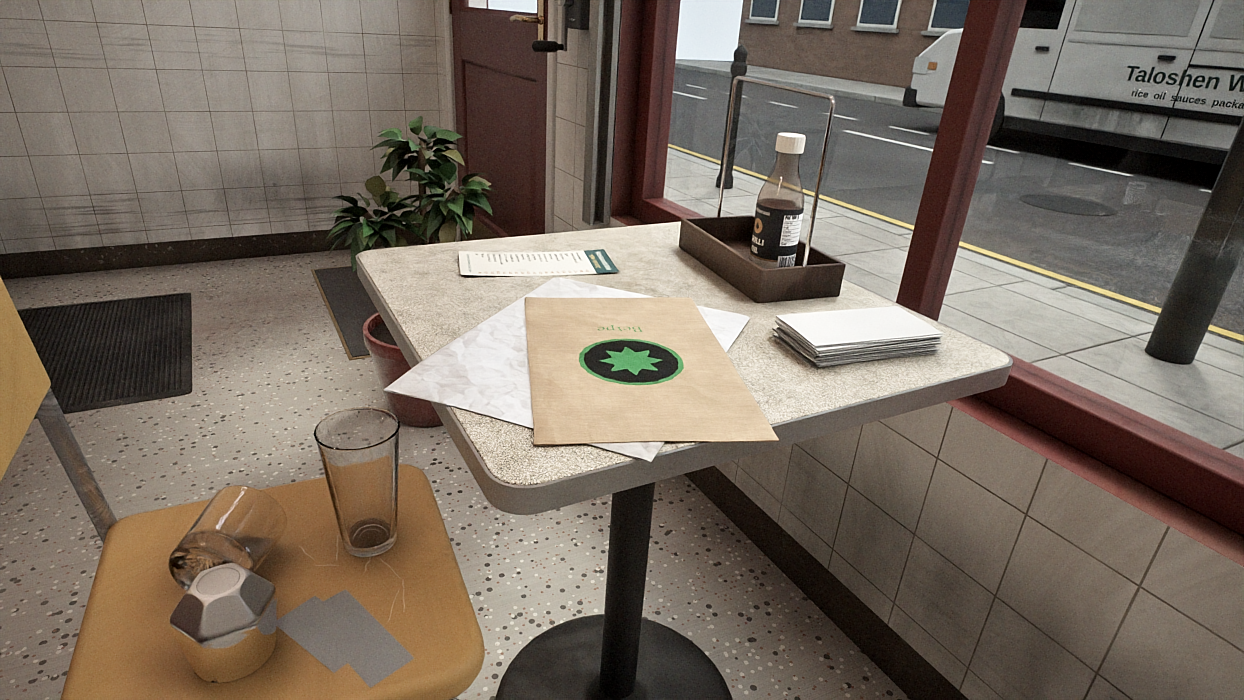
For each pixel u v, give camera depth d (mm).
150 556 808
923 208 1157
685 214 1802
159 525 855
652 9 1741
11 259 2737
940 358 782
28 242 2739
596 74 1788
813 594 1456
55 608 1343
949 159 1102
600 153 1923
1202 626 838
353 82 3030
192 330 2442
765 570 1538
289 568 803
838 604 1394
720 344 774
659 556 1559
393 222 1743
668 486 1790
